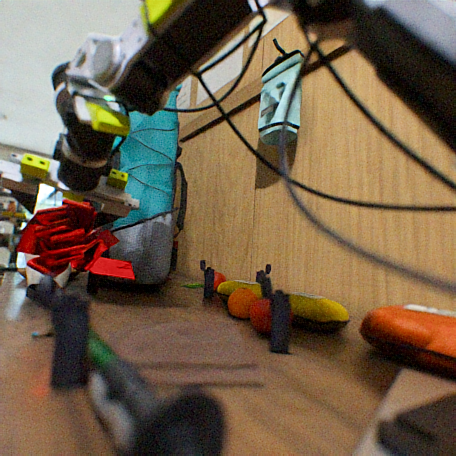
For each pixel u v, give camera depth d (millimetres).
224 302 592
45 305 208
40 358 259
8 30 2081
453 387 230
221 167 969
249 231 815
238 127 916
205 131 1085
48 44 2203
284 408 202
